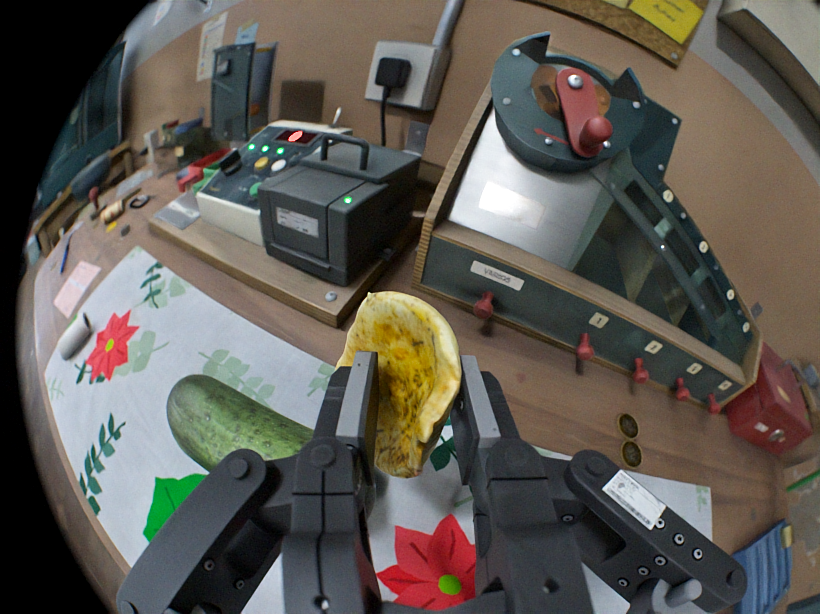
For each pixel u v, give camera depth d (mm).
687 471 226
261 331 187
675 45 169
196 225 206
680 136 261
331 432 61
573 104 150
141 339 128
